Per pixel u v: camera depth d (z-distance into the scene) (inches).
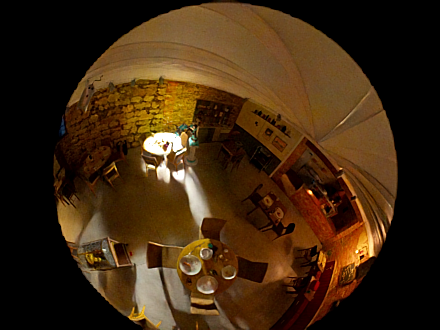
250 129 190.62
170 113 116.00
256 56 5.37
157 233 67.67
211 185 125.81
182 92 104.69
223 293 48.22
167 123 124.99
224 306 37.54
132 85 49.55
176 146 106.78
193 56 9.04
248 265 60.34
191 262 43.76
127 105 68.16
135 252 46.71
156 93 84.43
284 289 53.59
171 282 43.31
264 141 175.62
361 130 2.79
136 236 56.32
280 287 56.13
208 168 143.87
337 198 135.96
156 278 40.30
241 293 50.33
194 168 134.43
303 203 142.77
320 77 3.38
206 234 69.69
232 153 132.09
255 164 186.05
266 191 155.09
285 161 155.20
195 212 95.69
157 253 43.34
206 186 122.09
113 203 60.41
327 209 171.33
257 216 117.46
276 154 164.65
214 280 39.37
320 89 5.20
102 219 43.53
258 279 44.27
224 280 40.94
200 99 125.80
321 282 38.16
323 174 202.16
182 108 124.89
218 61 10.60
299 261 83.32
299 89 8.55
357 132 3.74
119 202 65.10
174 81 83.09
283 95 19.24
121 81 37.94
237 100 166.61
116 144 83.03
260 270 50.73
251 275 50.95
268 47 3.09
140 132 108.76
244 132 203.46
